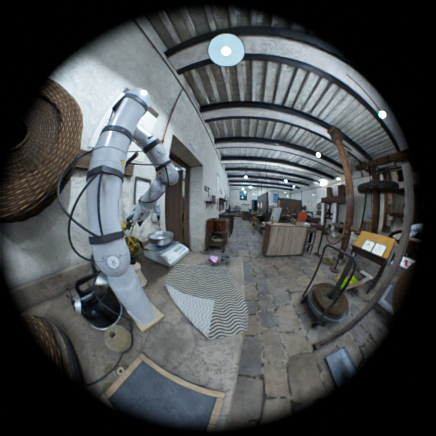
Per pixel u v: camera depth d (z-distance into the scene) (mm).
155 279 394
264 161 3798
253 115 1260
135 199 585
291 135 1619
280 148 2319
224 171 5824
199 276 473
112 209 112
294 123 929
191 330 156
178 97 577
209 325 178
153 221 784
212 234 2949
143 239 694
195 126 1343
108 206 103
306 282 776
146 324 129
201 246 2255
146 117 403
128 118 74
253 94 685
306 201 5875
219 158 3969
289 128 1364
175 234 2379
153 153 221
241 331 144
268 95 588
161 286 354
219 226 2269
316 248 1700
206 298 316
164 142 762
